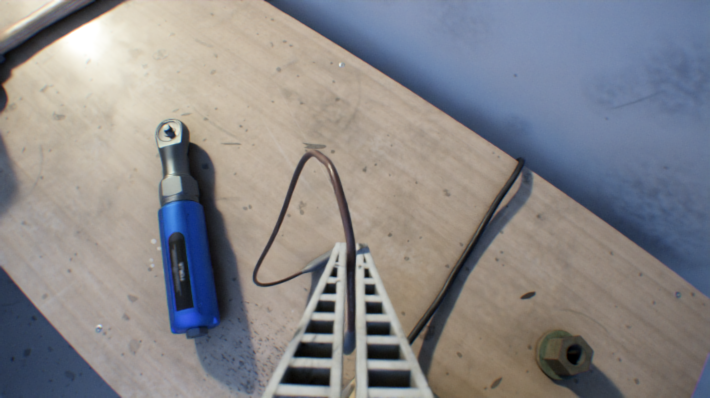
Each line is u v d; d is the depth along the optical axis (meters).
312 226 0.417
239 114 0.459
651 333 0.385
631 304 0.395
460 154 0.448
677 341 0.383
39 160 0.435
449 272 0.404
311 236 0.413
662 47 0.295
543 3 0.337
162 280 0.394
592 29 0.325
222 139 0.448
